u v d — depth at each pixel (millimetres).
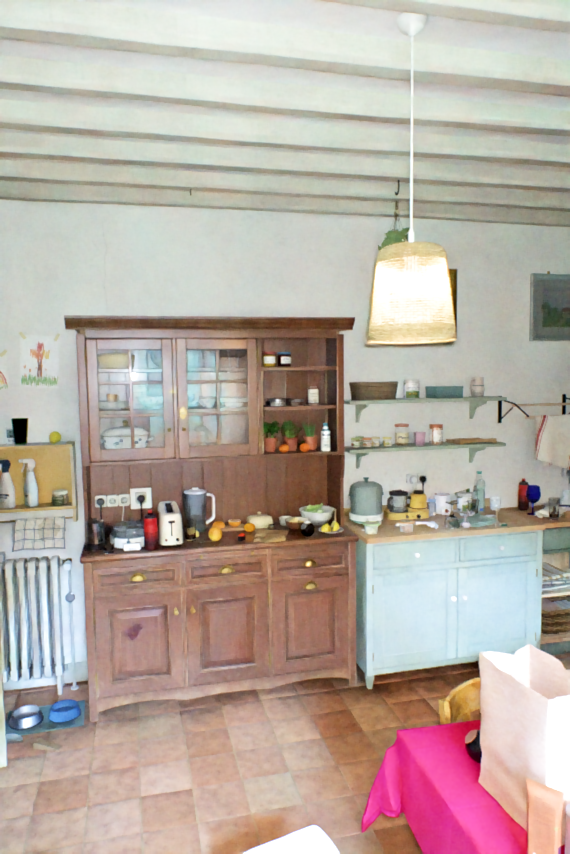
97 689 3320
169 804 2686
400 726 3254
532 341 4346
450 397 4026
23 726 3272
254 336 3561
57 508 3551
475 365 4257
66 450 3665
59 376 3633
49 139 2697
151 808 2662
